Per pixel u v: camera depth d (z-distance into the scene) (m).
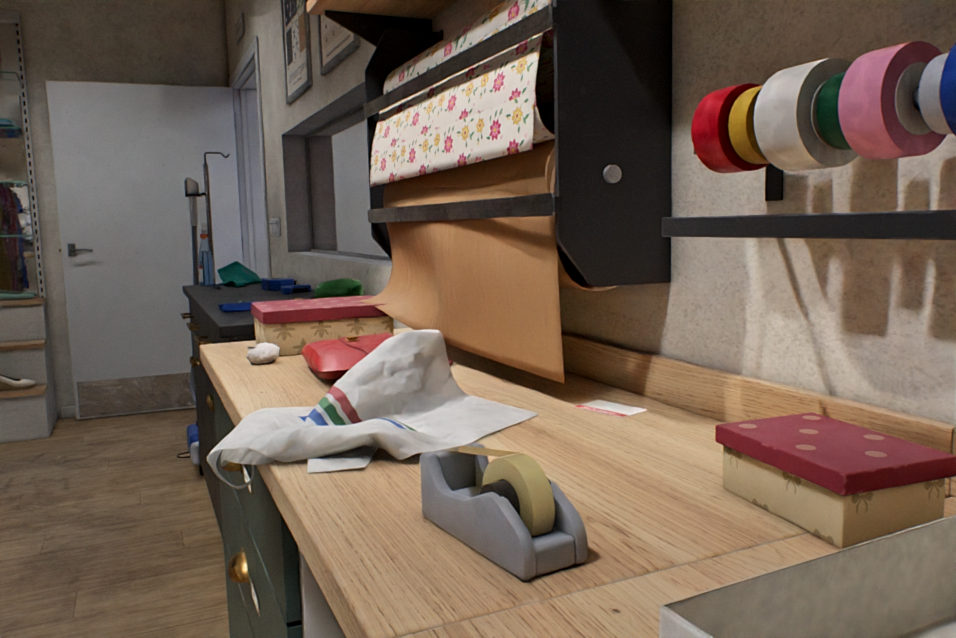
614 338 1.136
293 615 0.907
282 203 3.541
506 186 1.078
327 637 0.916
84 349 4.648
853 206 0.744
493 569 0.540
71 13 4.561
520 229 1.055
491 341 1.171
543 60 1.015
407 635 0.457
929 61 0.586
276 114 3.518
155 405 4.828
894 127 0.577
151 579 2.521
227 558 1.618
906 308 0.700
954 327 0.660
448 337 1.309
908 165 0.688
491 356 1.179
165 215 4.735
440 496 0.608
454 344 1.292
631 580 0.519
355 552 0.574
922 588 0.444
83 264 4.598
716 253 0.924
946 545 0.451
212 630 2.191
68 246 4.556
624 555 0.558
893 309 0.712
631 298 1.090
